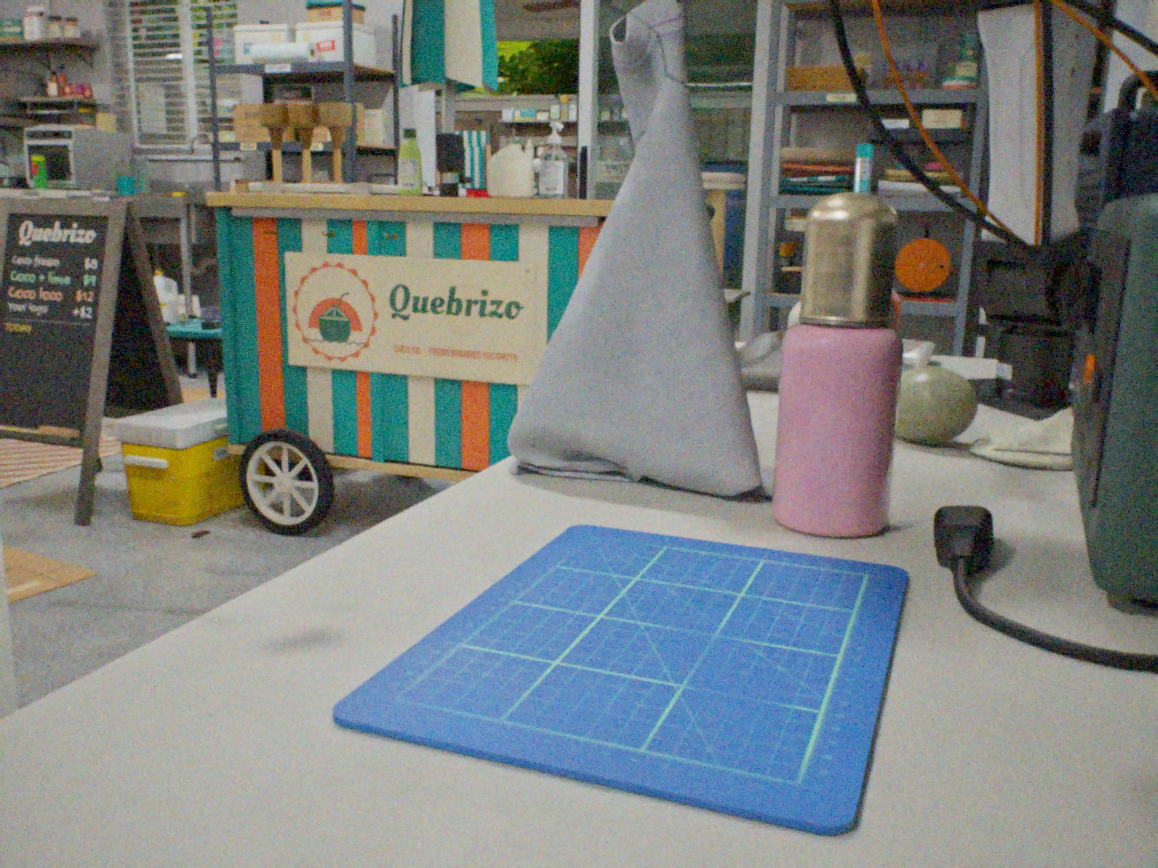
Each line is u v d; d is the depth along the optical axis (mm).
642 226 648
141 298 3107
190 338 3563
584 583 483
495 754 333
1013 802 317
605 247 654
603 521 589
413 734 343
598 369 648
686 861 286
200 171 5750
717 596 470
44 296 3021
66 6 5858
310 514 2833
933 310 4100
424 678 384
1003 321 945
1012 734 359
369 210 2649
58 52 5941
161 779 320
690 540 548
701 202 653
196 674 391
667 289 643
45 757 331
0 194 5463
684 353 635
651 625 436
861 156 4097
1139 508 446
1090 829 304
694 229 645
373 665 401
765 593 475
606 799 314
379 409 2753
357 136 5054
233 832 294
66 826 295
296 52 4903
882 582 492
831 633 432
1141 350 436
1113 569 456
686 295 639
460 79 2464
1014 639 438
